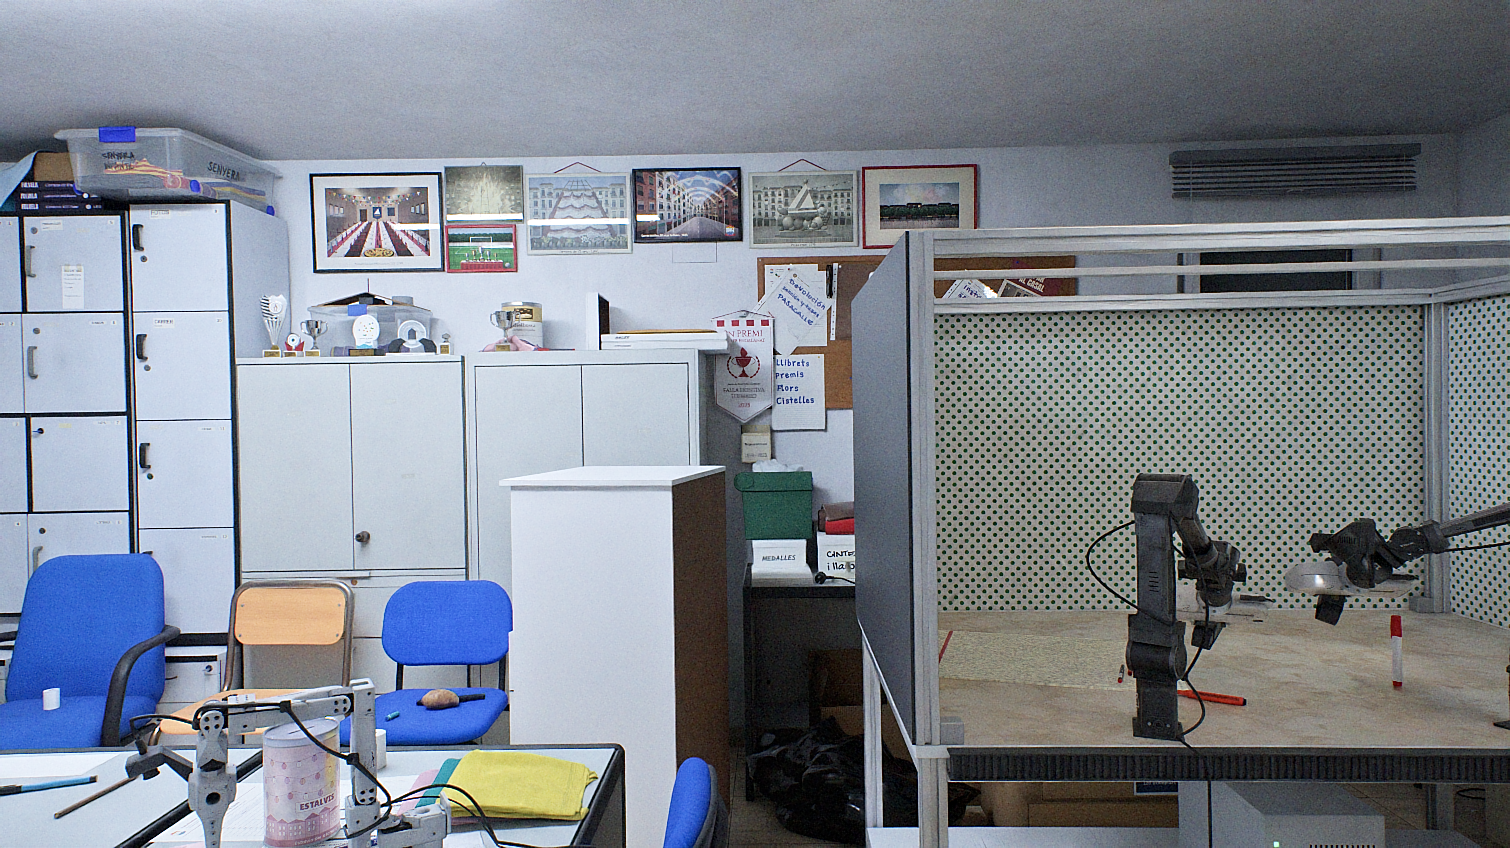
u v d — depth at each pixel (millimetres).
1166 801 2654
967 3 2434
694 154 3799
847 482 3808
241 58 2750
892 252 1718
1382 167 3662
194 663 3354
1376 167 3664
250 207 3554
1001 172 3776
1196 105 3305
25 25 2527
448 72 2866
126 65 2804
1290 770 1533
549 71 2865
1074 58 2833
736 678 3829
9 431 3456
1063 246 1555
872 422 2090
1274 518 2566
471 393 3410
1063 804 2654
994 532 2577
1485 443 2393
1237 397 2562
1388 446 2558
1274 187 3670
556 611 2527
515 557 2547
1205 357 2562
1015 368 2570
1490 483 2379
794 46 2695
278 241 3746
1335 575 1820
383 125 3381
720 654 2951
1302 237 1549
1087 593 2576
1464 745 1561
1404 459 2558
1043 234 1555
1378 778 1531
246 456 3429
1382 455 2559
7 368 3447
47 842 1403
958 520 2578
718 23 2529
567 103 3160
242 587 3327
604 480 2487
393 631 3149
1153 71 2959
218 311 3433
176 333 3433
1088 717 1703
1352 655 2108
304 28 2540
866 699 2537
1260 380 2560
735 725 3832
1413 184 3745
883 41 2671
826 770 2959
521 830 1395
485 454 3412
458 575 3421
